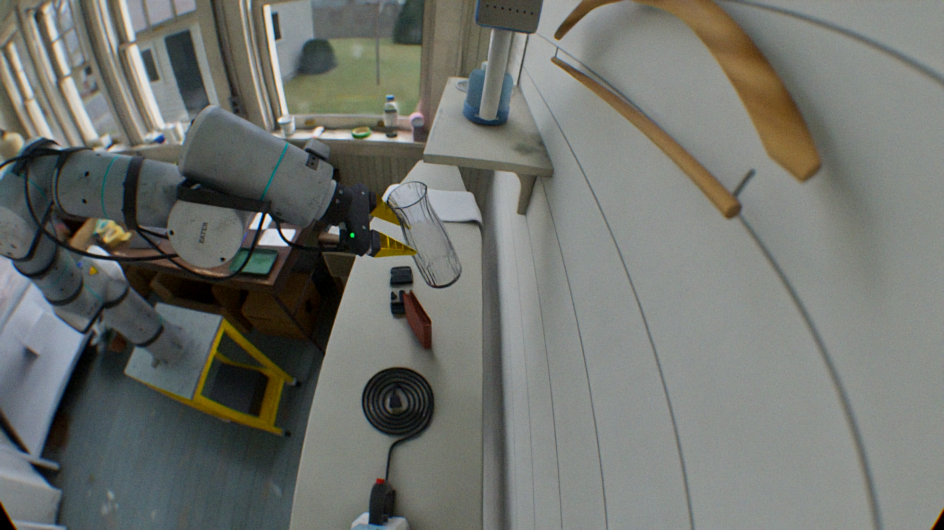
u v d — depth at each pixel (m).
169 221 0.230
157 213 0.273
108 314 0.393
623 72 0.252
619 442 0.204
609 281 0.273
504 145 0.502
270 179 0.289
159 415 0.923
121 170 0.224
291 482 0.948
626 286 0.242
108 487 0.509
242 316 1.343
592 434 0.250
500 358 0.753
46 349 0.629
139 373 0.526
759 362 0.101
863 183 0.053
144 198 0.252
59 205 0.160
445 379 0.612
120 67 0.774
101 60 0.663
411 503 0.422
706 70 0.142
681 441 0.139
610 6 0.262
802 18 0.064
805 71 0.072
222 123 0.242
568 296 0.370
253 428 1.071
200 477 0.808
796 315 0.085
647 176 0.220
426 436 0.520
